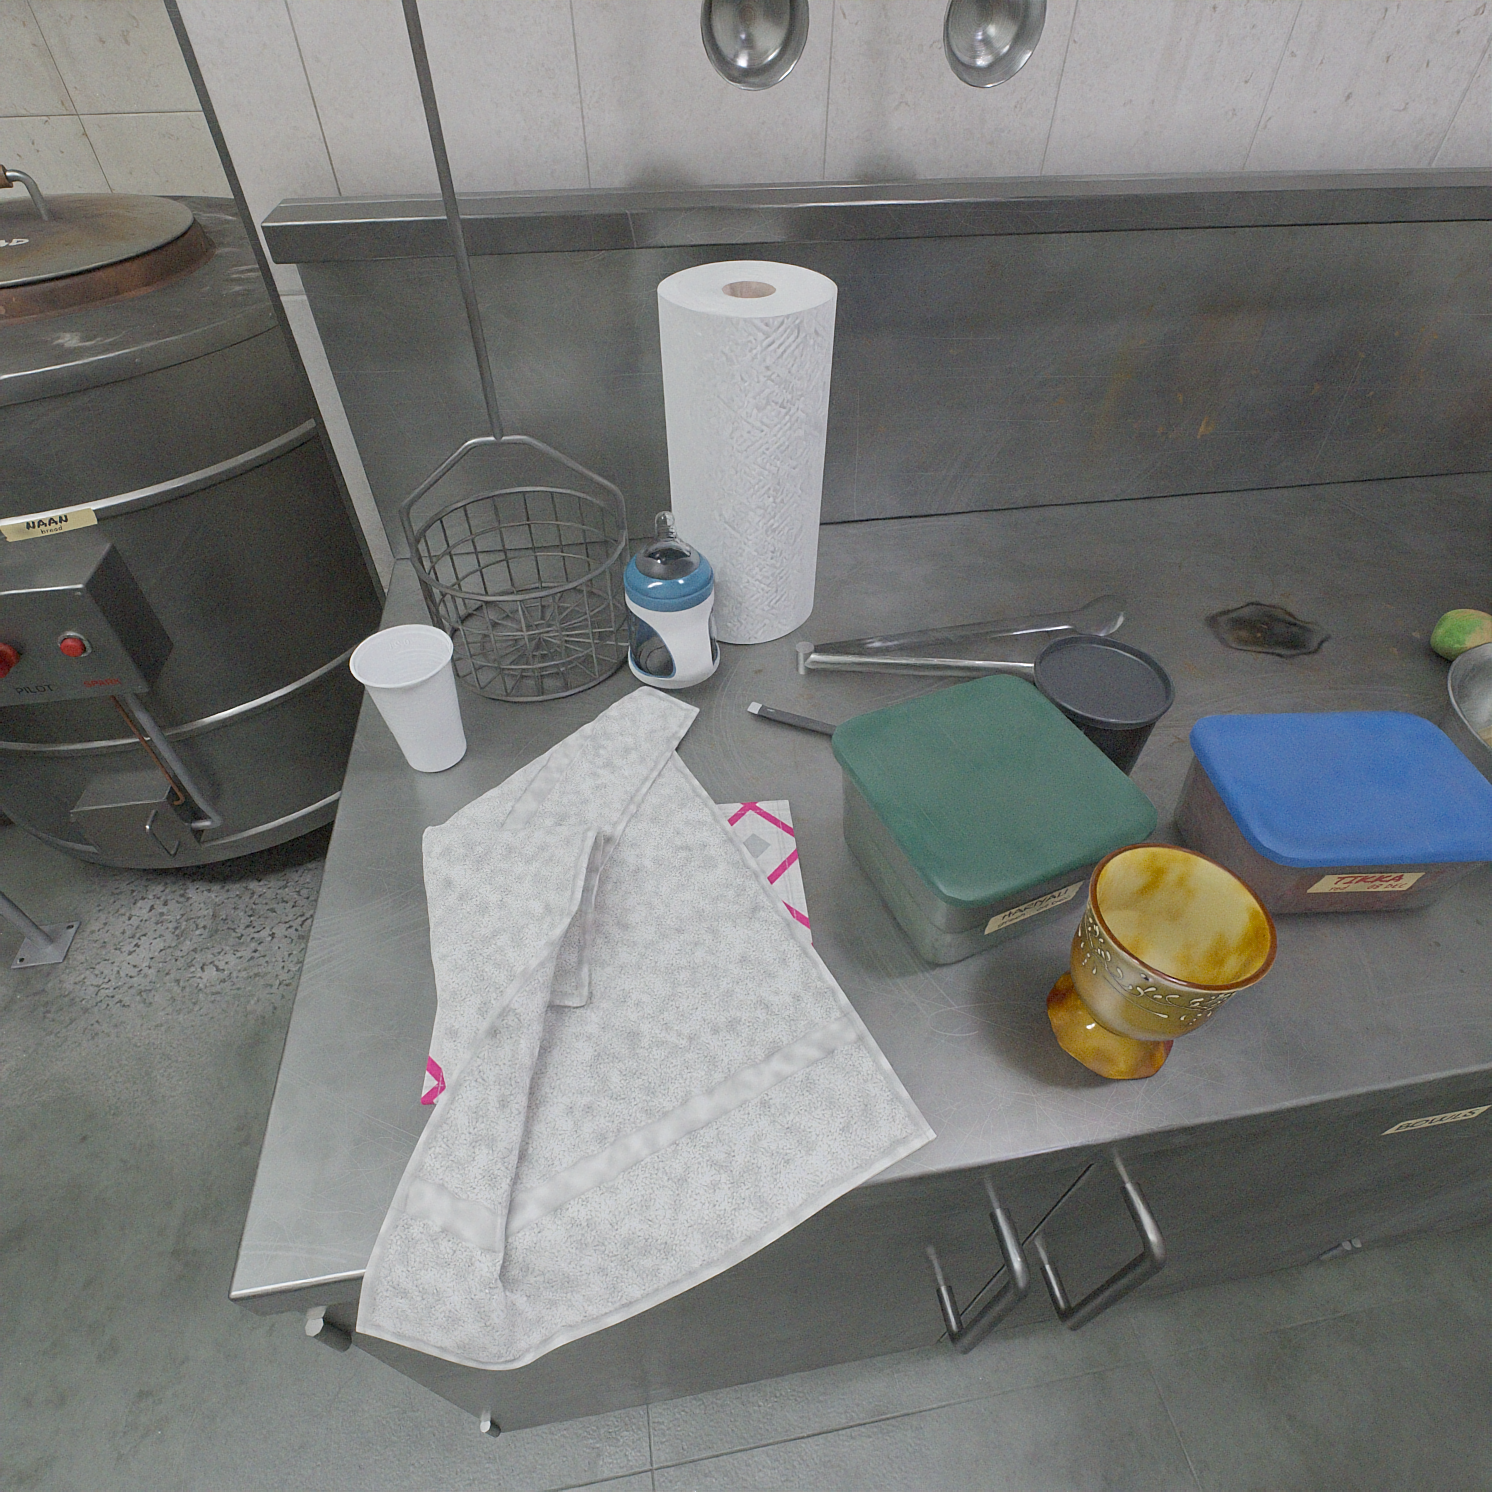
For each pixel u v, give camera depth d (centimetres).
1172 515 93.5
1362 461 97.5
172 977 135.8
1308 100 73.8
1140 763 66.1
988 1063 48.8
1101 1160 48.2
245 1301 40.6
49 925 141.7
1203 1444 95.2
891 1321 77.3
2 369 86.2
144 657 103.8
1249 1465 93.8
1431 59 73.1
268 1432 95.2
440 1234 41.1
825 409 65.6
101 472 95.1
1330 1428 96.2
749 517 67.2
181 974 136.2
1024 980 52.6
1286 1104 47.3
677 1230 42.5
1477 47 73.0
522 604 79.5
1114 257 76.6
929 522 91.9
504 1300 40.7
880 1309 72.4
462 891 53.9
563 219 62.8
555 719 69.1
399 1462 93.5
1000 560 86.6
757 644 76.4
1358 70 72.8
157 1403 96.9
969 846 47.6
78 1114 120.2
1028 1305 84.0
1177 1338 102.4
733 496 65.9
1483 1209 91.7
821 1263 57.4
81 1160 115.7
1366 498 96.7
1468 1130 62.8
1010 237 73.9
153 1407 96.6
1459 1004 51.6
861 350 78.8
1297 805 52.0
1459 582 84.7
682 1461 93.8
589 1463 93.6
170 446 98.2
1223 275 79.4
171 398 95.9
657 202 64.5
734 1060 47.9
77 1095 122.1
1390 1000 51.8
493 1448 94.5
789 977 51.7
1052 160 73.9
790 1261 55.6
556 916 51.6
